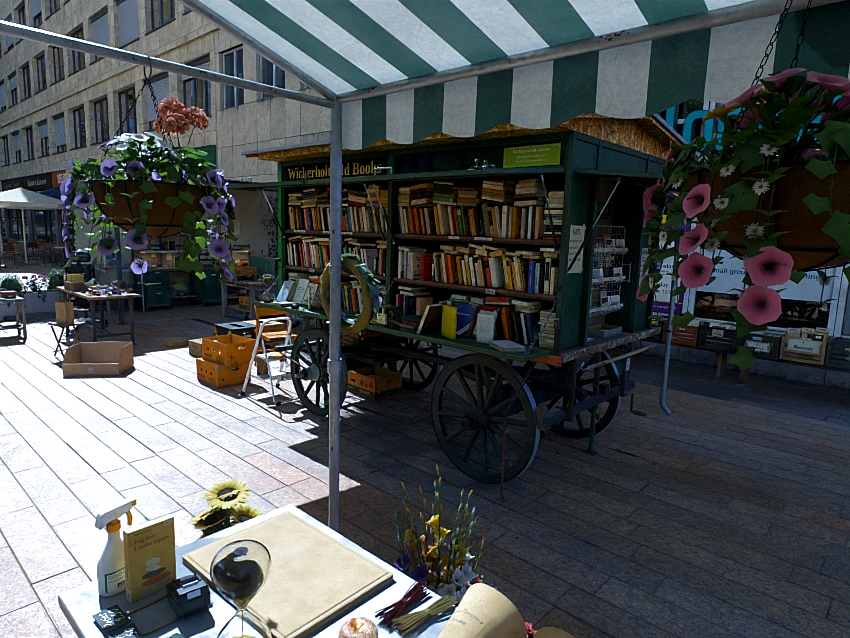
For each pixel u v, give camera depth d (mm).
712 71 1136
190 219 1380
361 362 5688
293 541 1620
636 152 3898
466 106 1566
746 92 739
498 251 3748
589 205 3565
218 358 6219
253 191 13373
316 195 5043
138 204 1375
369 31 1455
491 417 3953
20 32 1239
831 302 7120
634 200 4155
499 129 3333
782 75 719
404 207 4335
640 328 4459
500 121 1492
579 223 3499
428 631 1300
